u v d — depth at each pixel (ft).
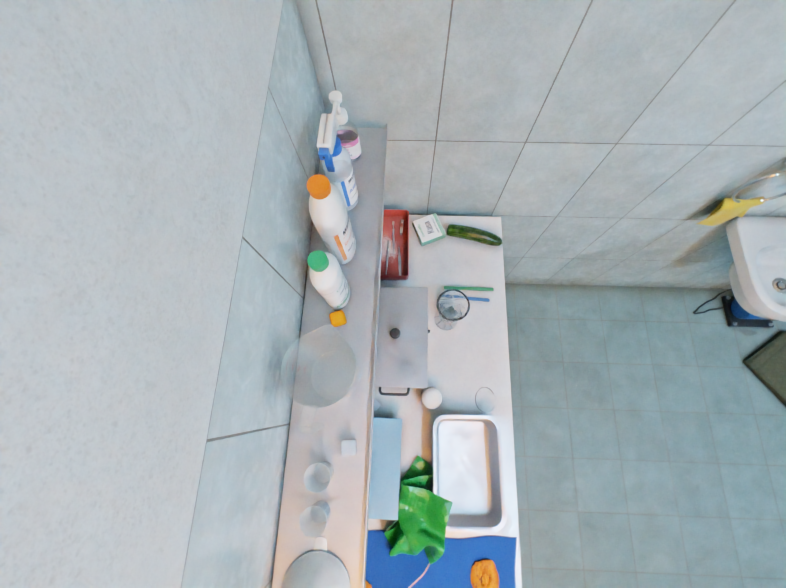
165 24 1.007
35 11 0.661
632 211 4.248
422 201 4.183
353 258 2.487
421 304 3.163
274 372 1.918
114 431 0.866
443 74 2.551
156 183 0.988
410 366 3.007
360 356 2.289
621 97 2.692
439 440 3.444
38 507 0.690
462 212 4.396
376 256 2.489
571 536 5.691
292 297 2.186
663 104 2.741
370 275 2.449
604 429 6.144
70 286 0.744
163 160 1.013
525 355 6.530
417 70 2.527
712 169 3.461
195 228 1.174
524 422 6.197
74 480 0.764
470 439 3.442
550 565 5.582
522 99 2.738
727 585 5.471
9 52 0.620
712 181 3.643
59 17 0.706
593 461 6.001
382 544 3.199
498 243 3.948
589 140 3.137
